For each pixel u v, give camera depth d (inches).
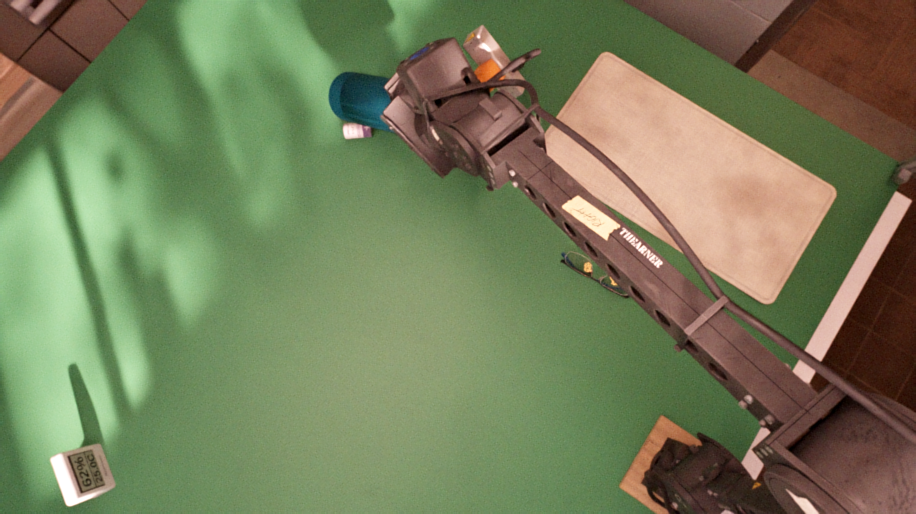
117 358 35.07
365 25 39.62
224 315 35.64
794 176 37.60
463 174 37.59
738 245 36.66
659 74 39.11
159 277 36.06
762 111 38.64
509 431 34.44
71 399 34.58
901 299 67.92
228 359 35.12
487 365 35.19
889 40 74.42
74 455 31.78
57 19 54.36
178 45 39.17
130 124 38.03
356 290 36.02
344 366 35.10
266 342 35.34
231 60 39.00
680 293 16.26
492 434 34.40
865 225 37.16
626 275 16.87
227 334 35.41
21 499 33.49
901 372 66.26
